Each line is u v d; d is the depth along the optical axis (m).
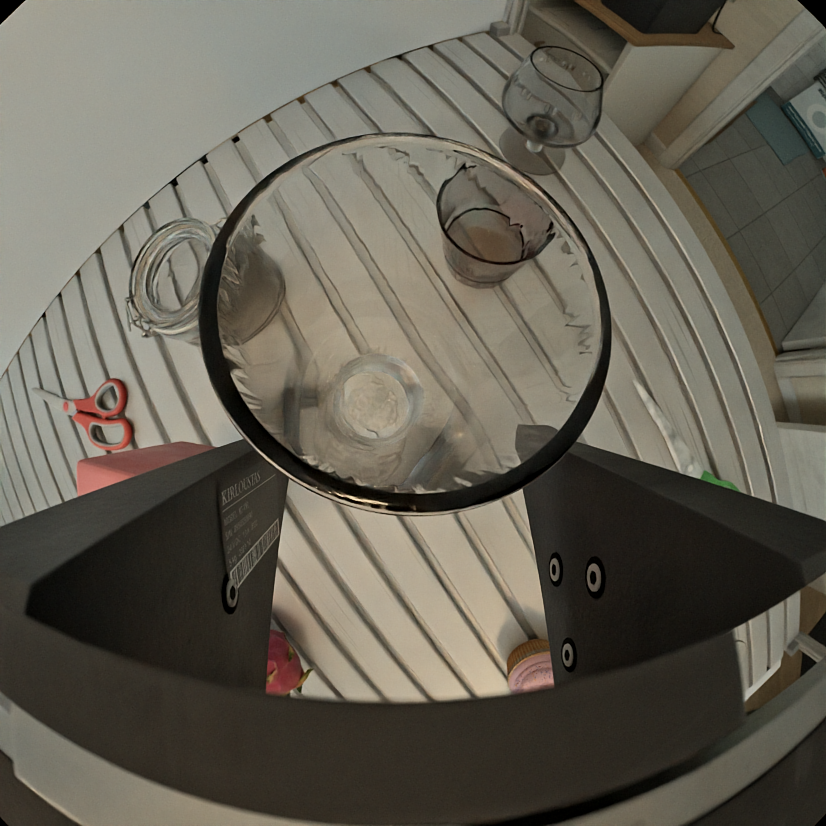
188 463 0.068
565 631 0.077
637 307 0.332
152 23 0.130
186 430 0.350
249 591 0.075
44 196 0.212
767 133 1.074
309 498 0.349
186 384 0.348
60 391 0.355
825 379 0.877
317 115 0.337
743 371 0.330
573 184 0.327
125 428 0.340
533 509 0.105
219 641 0.057
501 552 0.347
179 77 0.210
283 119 0.331
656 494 0.051
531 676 0.302
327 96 0.328
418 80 0.325
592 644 0.064
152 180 0.316
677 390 0.334
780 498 0.335
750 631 0.345
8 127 0.107
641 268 0.330
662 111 0.861
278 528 0.100
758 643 0.345
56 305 0.349
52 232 0.261
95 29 0.094
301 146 0.333
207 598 0.055
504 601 0.350
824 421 0.950
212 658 0.052
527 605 0.349
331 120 0.330
